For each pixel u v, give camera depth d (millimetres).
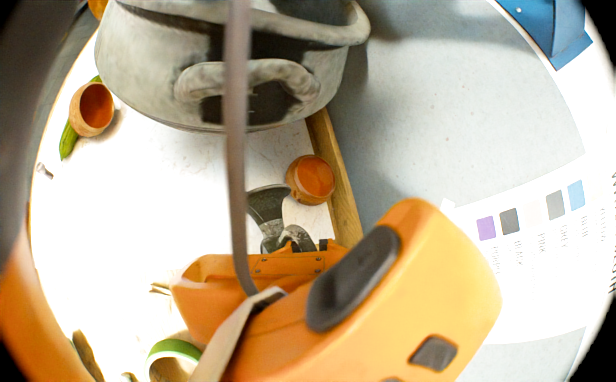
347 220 361
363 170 363
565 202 79
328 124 404
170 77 118
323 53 158
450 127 216
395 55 273
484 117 172
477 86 171
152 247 232
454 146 214
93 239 188
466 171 202
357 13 187
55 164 173
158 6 70
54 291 117
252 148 362
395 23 256
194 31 100
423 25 214
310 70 162
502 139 154
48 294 106
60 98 191
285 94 164
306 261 147
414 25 227
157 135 286
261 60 96
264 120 176
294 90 123
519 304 113
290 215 351
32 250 109
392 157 306
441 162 233
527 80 108
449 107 213
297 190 320
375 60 310
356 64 351
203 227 278
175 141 299
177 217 264
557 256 80
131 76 112
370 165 348
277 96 163
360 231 346
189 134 315
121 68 107
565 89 61
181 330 207
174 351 160
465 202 204
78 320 126
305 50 143
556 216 90
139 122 276
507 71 129
